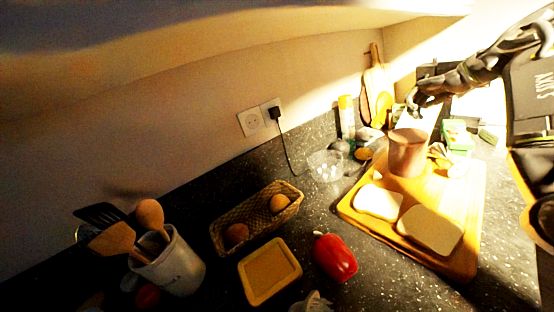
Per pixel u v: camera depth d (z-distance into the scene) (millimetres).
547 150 150
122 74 265
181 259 341
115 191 376
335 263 289
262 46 487
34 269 305
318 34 582
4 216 275
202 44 293
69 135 298
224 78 456
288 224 480
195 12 99
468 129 567
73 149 307
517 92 184
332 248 307
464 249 249
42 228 305
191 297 352
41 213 298
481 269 240
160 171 427
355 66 737
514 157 166
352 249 360
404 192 409
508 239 262
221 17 110
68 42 70
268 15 136
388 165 493
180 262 337
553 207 136
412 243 296
